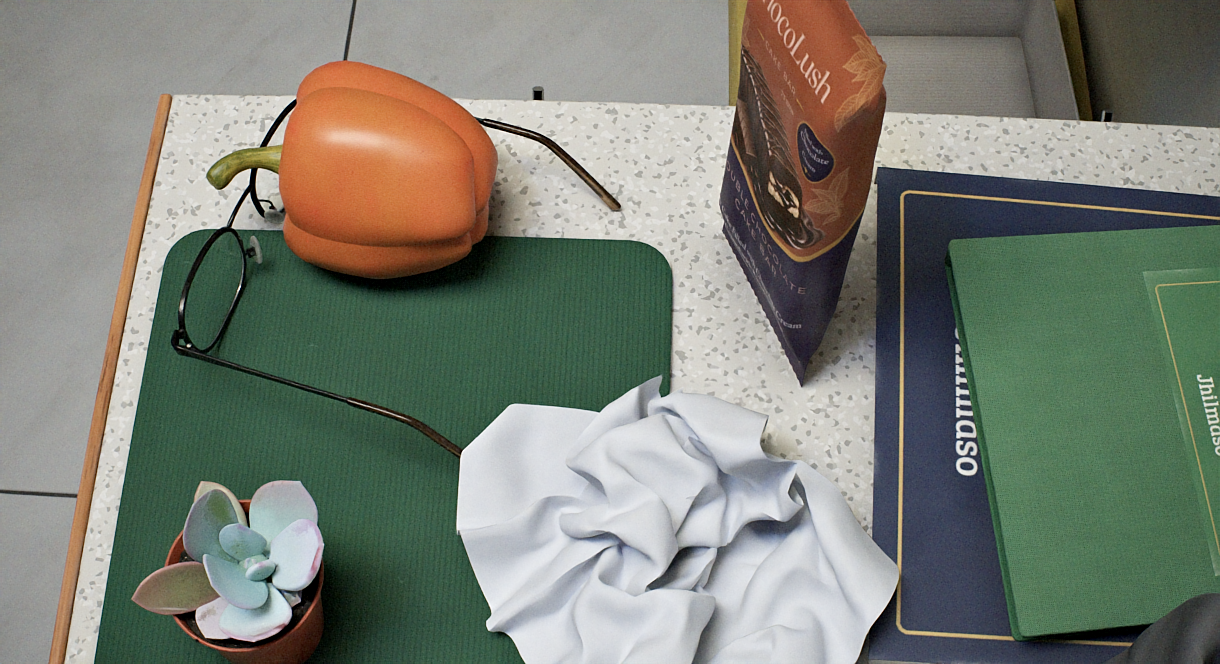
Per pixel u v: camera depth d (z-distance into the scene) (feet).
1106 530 1.944
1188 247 2.143
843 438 2.104
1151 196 2.244
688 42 5.761
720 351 2.165
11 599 4.734
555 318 2.177
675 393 2.044
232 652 1.791
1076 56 4.520
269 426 2.098
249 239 2.237
